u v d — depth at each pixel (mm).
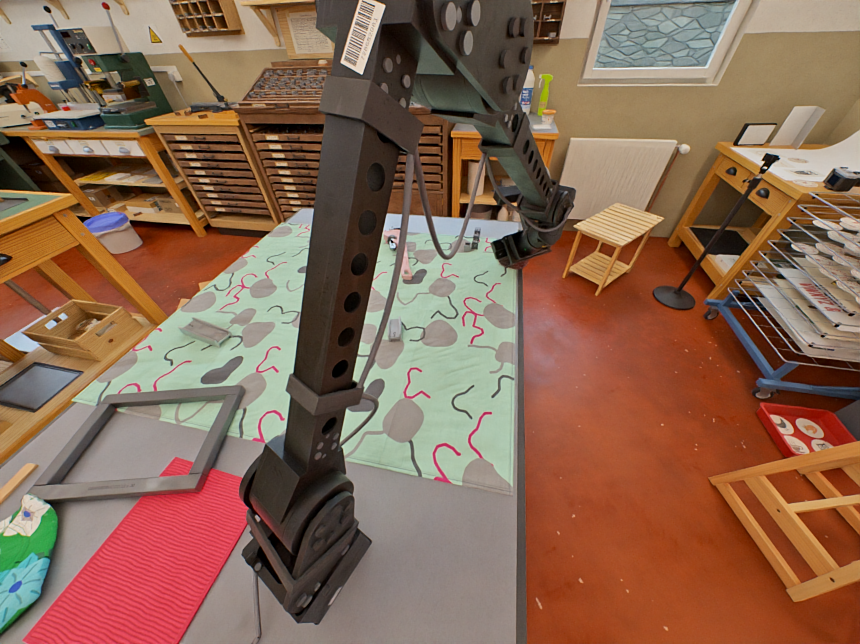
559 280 2192
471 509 395
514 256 711
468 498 404
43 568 354
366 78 152
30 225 1195
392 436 468
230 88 2455
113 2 2202
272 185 2353
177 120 2126
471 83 187
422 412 496
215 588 346
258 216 2738
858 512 1119
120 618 327
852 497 974
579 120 2135
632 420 1410
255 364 579
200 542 375
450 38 150
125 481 415
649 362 1644
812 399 1455
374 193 181
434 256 832
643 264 2302
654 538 1086
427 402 509
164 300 2172
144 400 510
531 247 669
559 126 2184
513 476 422
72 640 316
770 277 1850
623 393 1513
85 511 406
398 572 351
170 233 2922
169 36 2283
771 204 1599
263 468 252
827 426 1345
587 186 2351
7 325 2032
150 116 2361
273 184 2350
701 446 1314
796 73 1762
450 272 776
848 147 1734
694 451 1299
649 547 1068
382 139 188
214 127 2119
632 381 1562
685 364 1627
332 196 177
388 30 146
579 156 2217
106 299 2203
